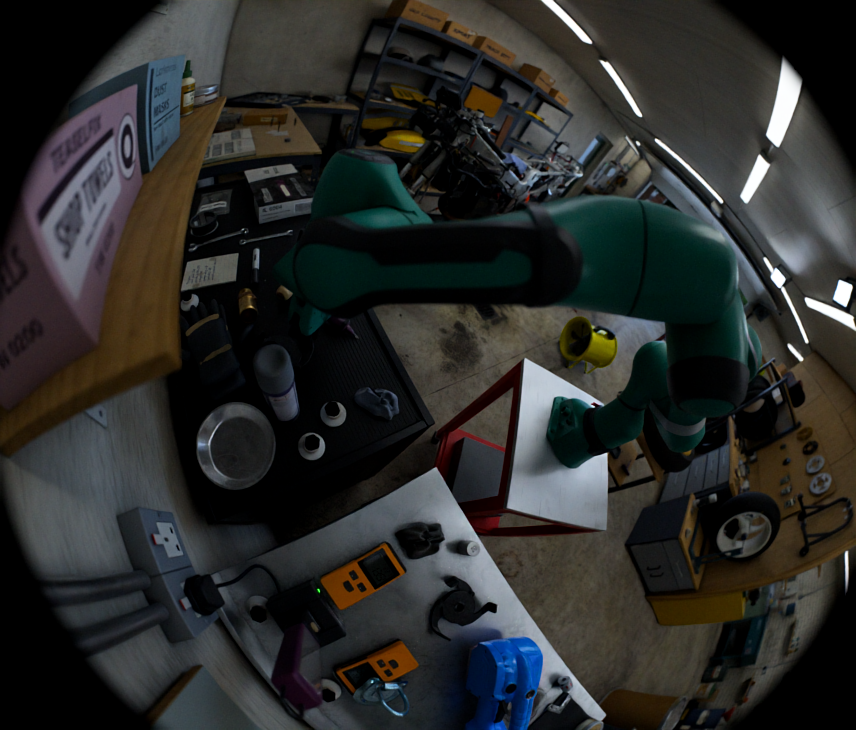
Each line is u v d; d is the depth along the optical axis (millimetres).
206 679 68
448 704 253
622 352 2950
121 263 85
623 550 1554
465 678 295
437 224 177
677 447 411
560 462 684
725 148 983
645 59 765
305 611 247
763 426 1609
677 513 1412
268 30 688
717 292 137
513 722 176
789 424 1260
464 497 1039
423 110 1059
